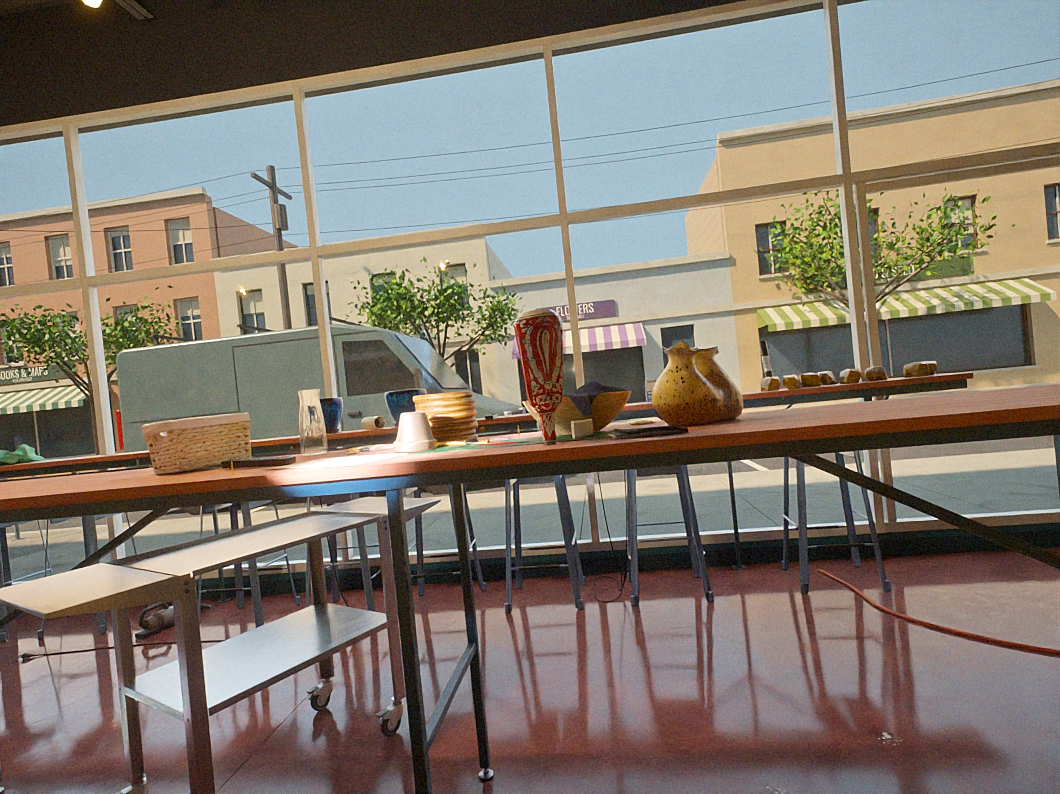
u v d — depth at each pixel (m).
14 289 4.296
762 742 1.926
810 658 2.446
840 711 2.057
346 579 4.032
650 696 2.269
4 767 2.266
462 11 3.861
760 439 1.200
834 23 3.605
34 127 4.250
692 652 2.597
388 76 3.993
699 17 3.698
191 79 4.093
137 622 3.810
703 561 3.190
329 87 4.057
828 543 3.657
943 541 3.579
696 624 2.887
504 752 2.007
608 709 2.207
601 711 2.198
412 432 1.547
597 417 1.532
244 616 3.700
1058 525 3.508
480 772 1.898
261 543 1.998
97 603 1.462
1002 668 2.241
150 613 3.970
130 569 1.742
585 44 3.853
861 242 3.631
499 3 3.832
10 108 4.257
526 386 1.396
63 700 2.785
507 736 2.099
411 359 7.892
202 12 4.072
